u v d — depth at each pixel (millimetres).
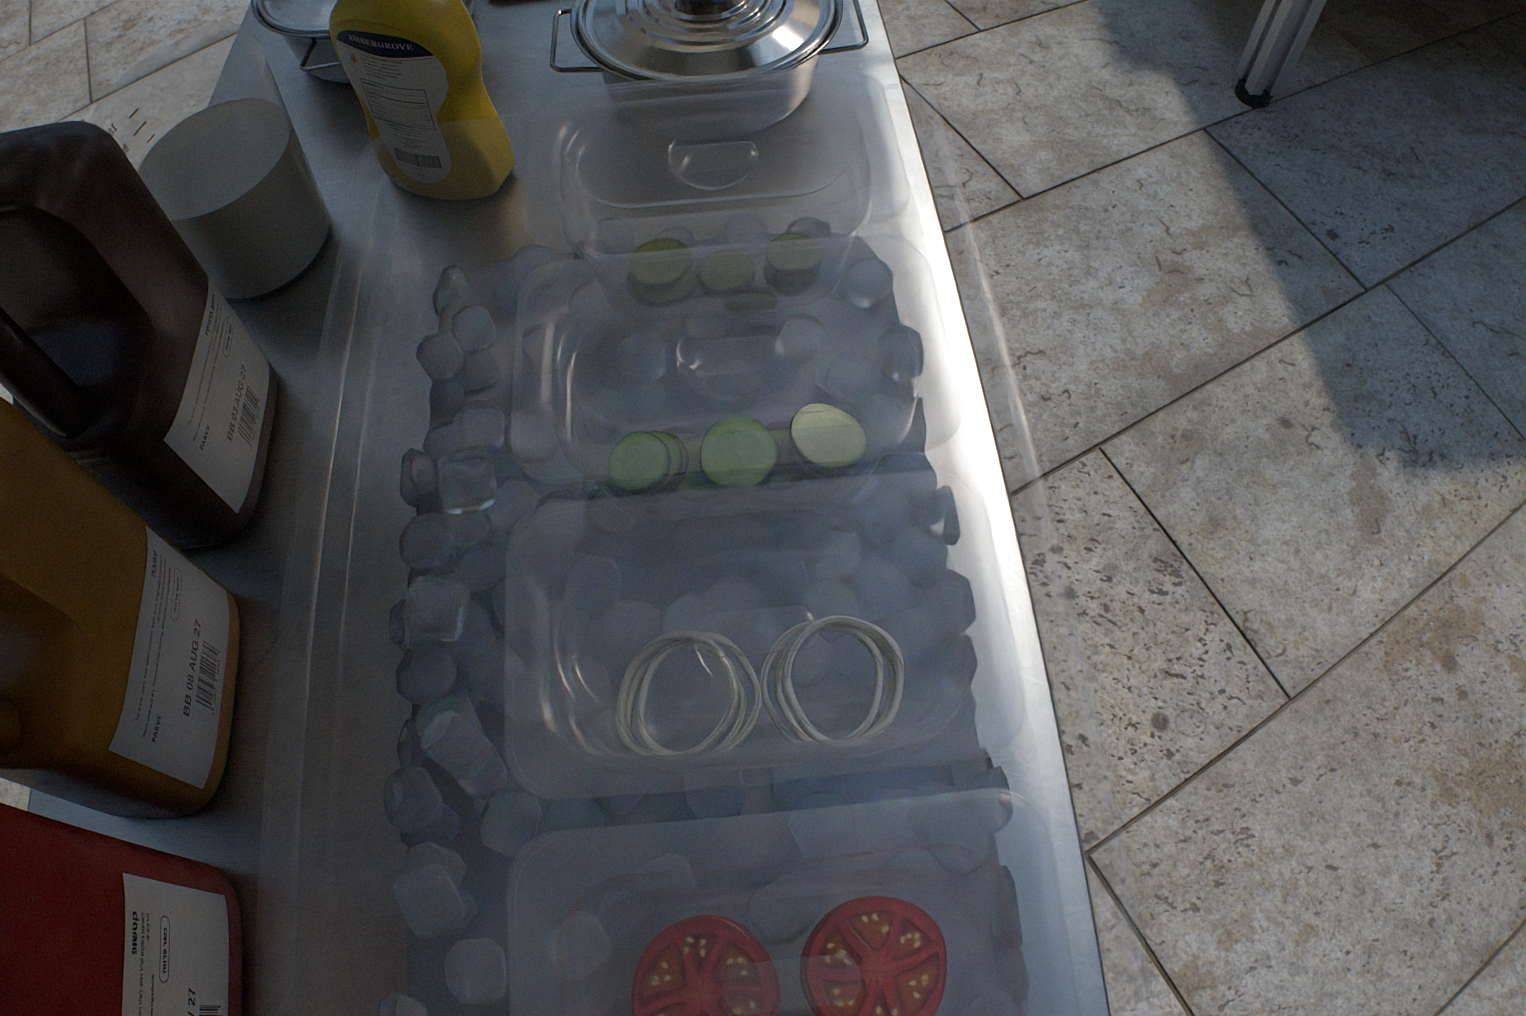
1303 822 655
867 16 692
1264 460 794
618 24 582
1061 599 737
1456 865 634
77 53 1096
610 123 635
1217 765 676
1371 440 804
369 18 472
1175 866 644
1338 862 640
